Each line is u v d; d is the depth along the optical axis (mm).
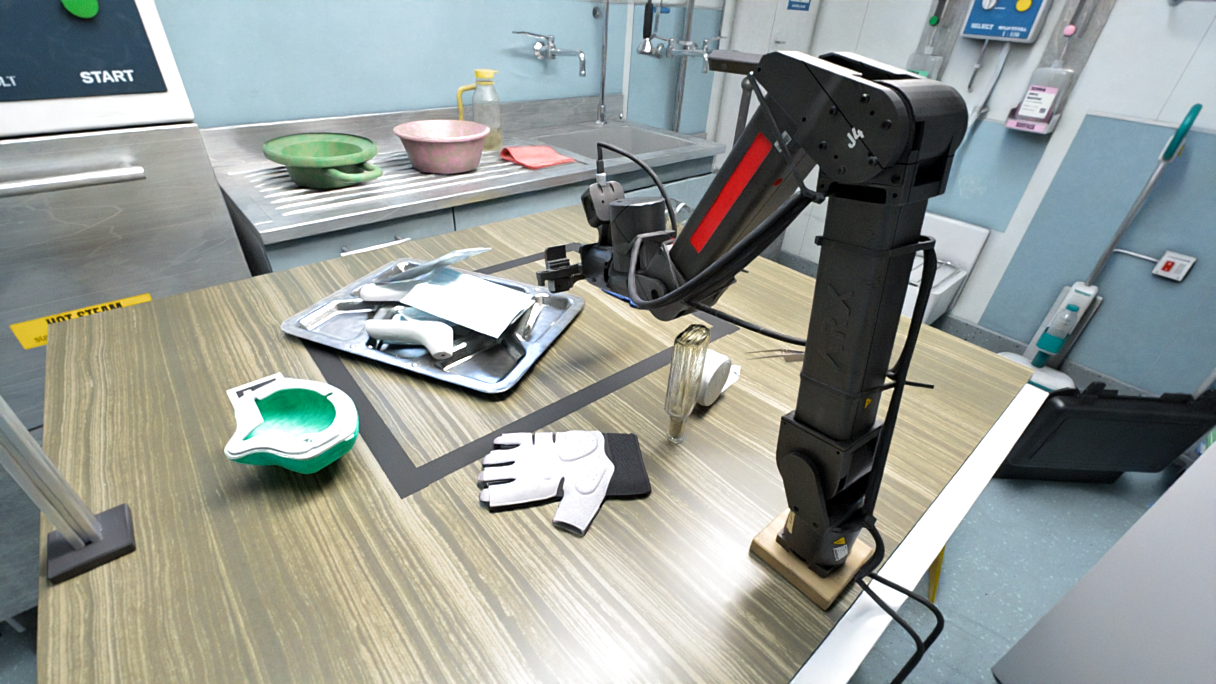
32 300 878
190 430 604
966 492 589
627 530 521
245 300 859
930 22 2167
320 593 450
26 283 863
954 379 772
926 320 2330
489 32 1777
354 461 578
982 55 2154
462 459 589
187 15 1263
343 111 1590
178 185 943
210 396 656
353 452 590
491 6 1742
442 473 571
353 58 1544
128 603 432
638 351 791
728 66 963
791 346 825
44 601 429
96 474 543
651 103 2421
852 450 409
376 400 666
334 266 979
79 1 755
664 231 558
